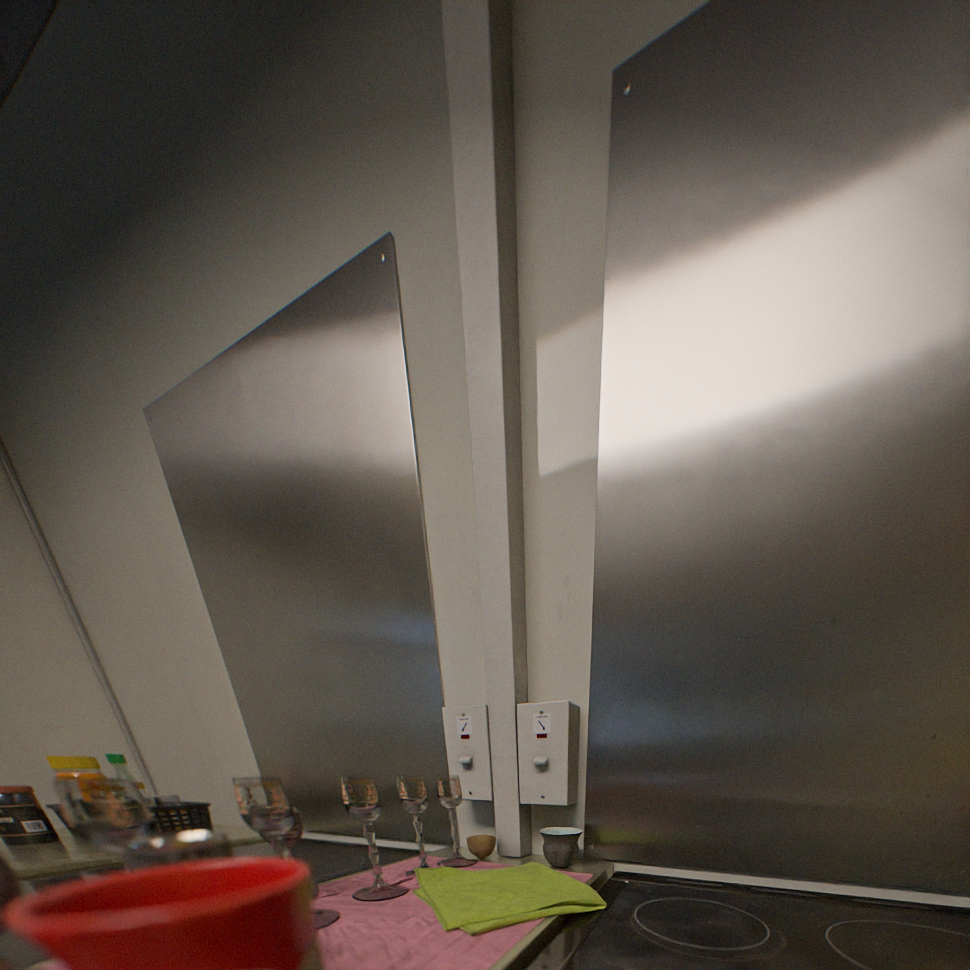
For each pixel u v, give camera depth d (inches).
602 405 15.90
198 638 31.04
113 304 22.81
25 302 25.14
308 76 15.69
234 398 21.90
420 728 25.70
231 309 20.33
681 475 15.78
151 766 41.67
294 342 19.54
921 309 12.09
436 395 18.23
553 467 17.54
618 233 13.92
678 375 14.72
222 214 18.79
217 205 18.73
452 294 16.57
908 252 11.80
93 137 19.71
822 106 11.42
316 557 23.79
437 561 21.22
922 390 12.67
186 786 40.47
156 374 23.47
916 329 12.27
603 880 21.97
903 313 12.25
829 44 11.01
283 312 19.21
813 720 17.22
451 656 23.08
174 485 25.86
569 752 20.82
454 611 21.94
